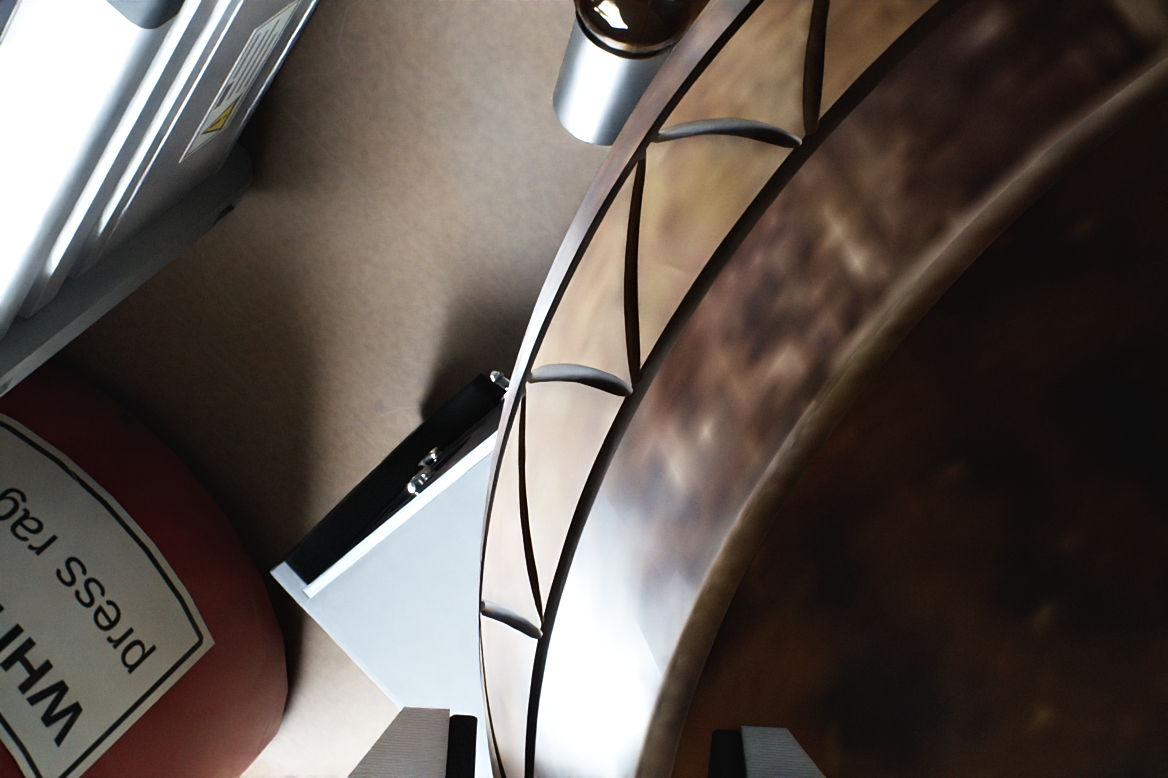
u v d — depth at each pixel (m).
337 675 0.584
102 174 0.438
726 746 0.199
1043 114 0.147
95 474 0.554
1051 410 0.238
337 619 0.489
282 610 0.582
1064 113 0.146
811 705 0.236
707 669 0.227
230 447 0.561
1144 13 0.146
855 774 0.238
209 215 0.498
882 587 0.239
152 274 0.495
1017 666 0.246
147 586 0.550
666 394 0.161
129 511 0.553
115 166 0.439
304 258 0.517
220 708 0.567
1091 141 0.146
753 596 0.231
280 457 0.554
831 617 0.237
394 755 0.194
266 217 0.516
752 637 0.231
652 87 0.178
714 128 0.166
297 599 0.493
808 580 0.234
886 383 0.231
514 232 0.484
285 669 0.585
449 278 0.499
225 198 0.500
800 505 0.232
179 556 0.557
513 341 0.499
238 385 0.548
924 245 0.148
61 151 0.420
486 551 0.184
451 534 0.459
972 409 0.236
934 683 0.243
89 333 0.565
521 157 0.473
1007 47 0.150
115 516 0.551
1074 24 0.148
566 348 0.172
